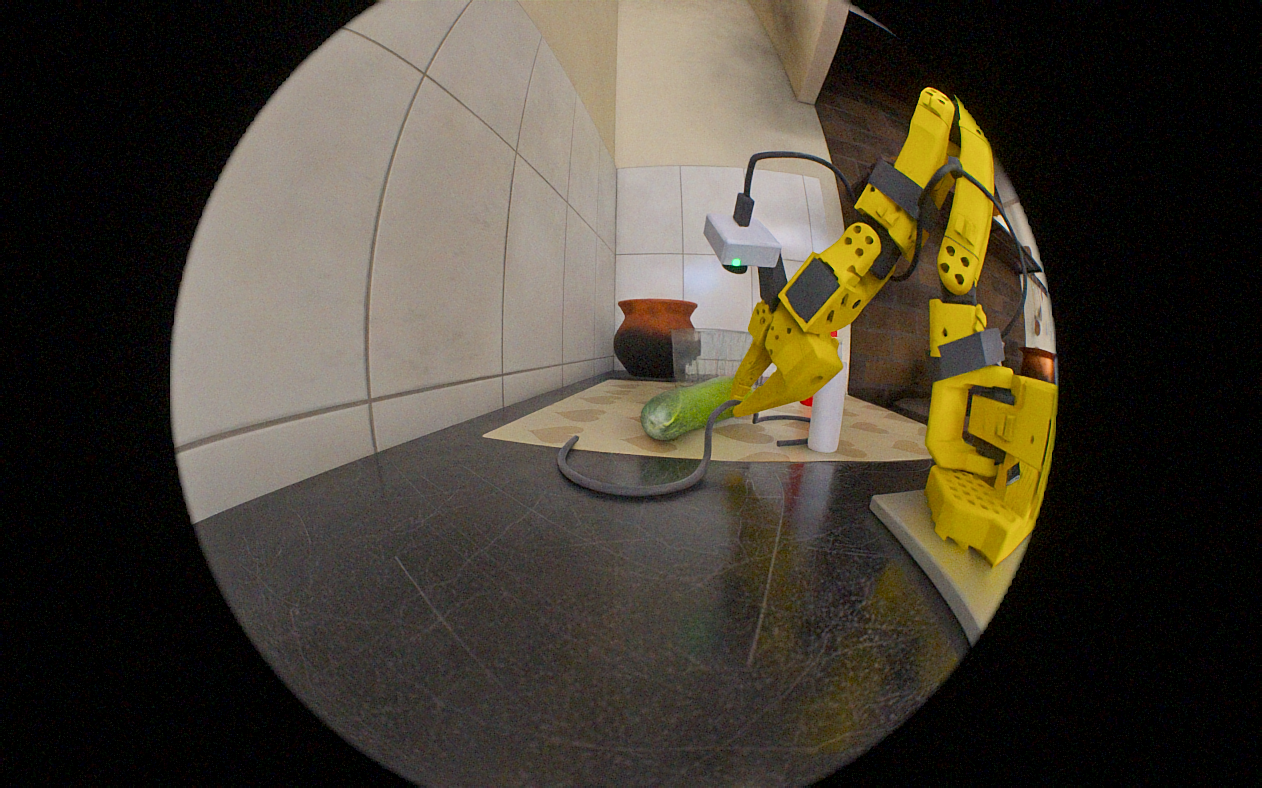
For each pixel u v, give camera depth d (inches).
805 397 7.93
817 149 29.12
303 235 4.69
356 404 7.27
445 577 3.64
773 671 2.12
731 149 32.13
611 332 36.77
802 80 23.56
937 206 3.91
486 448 9.43
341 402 6.72
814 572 3.67
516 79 11.96
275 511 3.52
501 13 7.98
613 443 10.37
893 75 19.08
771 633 2.71
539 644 2.75
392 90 5.45
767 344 8.10
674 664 2.49
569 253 22.91
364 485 5.85
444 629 2.67
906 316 28.88
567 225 22.04
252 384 3.79
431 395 10.58
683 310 28.73
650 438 10.94
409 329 9.30
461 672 2.10
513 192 14.50
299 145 3.30
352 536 3.92
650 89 32.96
